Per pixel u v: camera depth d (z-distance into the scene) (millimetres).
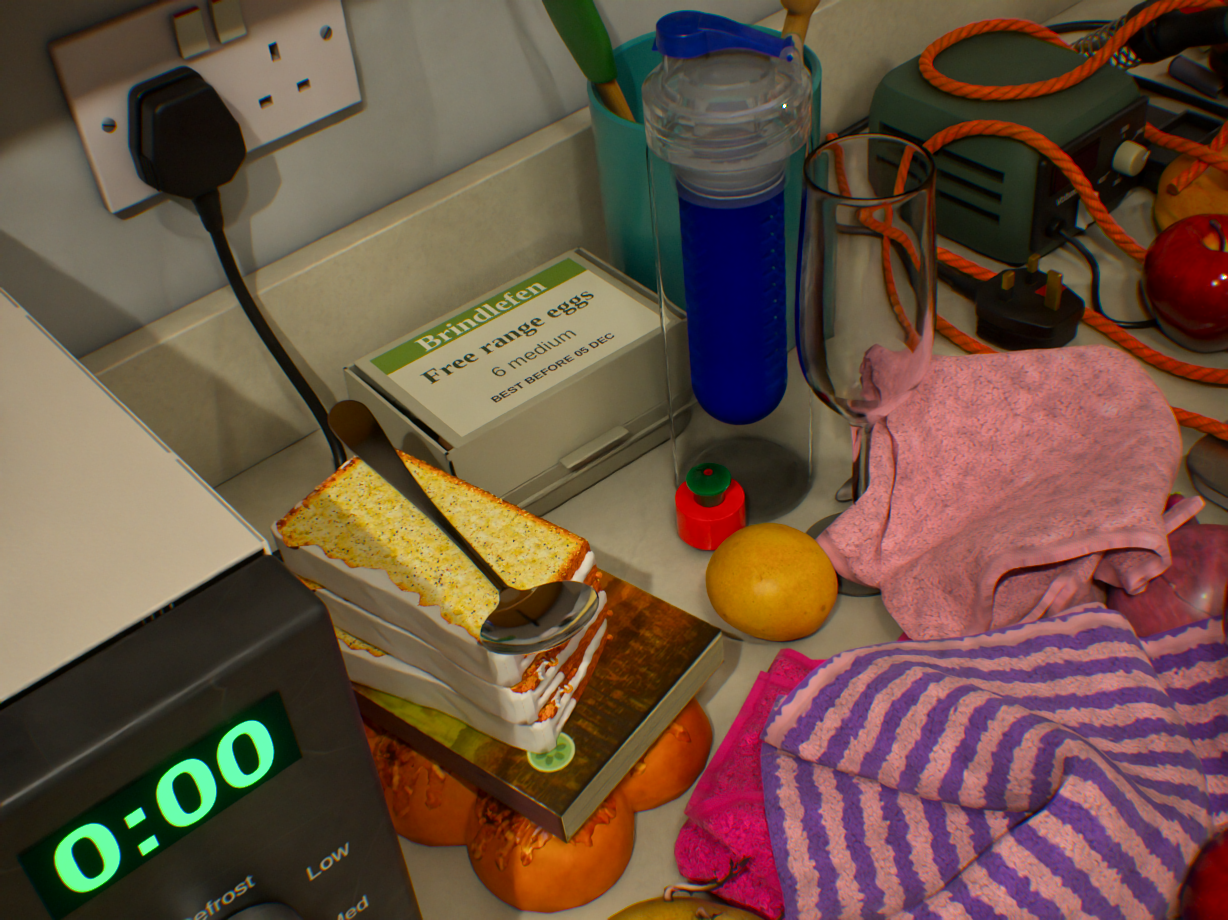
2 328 481
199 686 361
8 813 340
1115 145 899
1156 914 540
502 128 875
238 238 792
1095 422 720
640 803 637
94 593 386
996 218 898
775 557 681
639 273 833
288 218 807
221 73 732
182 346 774
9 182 697
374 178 832
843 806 580
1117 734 575
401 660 612
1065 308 838
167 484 415
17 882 351
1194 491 756
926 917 506
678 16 635
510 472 749
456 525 598
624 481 802
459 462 728
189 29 706
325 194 815
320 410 803
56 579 391
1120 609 646
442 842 635
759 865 575
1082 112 875
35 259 723
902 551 715
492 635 548
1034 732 526
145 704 357
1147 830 523
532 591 564
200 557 392
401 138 831
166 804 370
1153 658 628
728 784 623
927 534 720
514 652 526
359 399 784
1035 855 504
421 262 852
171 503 409
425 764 631
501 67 854
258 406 824
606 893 616
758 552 684
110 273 753
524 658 566
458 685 589
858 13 1000
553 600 559
